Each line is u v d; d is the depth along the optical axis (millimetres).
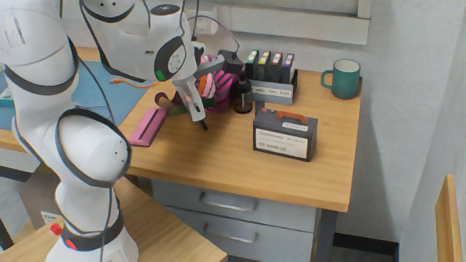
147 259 984
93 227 853
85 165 702
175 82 1150
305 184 1079
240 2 1433
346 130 1240
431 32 1315
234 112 1325
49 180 1711
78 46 1712
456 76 1266
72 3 1562
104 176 718
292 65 1320
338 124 1263
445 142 1303
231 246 1273
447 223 1052
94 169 705
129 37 997
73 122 743
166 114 1311
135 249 988
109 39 961
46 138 740
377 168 1672
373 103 1516
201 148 1199
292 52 1488
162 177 1140
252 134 1240
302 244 1186
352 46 1416
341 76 1316
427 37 1327
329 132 1236
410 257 1561
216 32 1521
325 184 1076
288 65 1285
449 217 1043
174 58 984
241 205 1158
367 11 1303
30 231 1837
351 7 1342
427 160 1550
